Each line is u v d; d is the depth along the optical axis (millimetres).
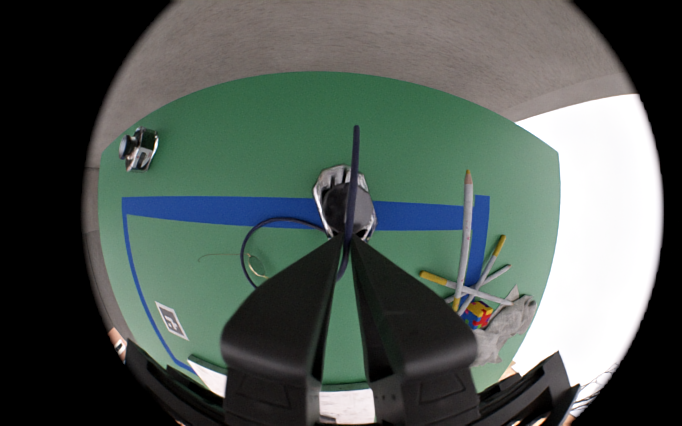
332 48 325
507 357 310
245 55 267
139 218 109
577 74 141
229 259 157
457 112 201
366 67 417
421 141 193
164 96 224
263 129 156
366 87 175
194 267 145
